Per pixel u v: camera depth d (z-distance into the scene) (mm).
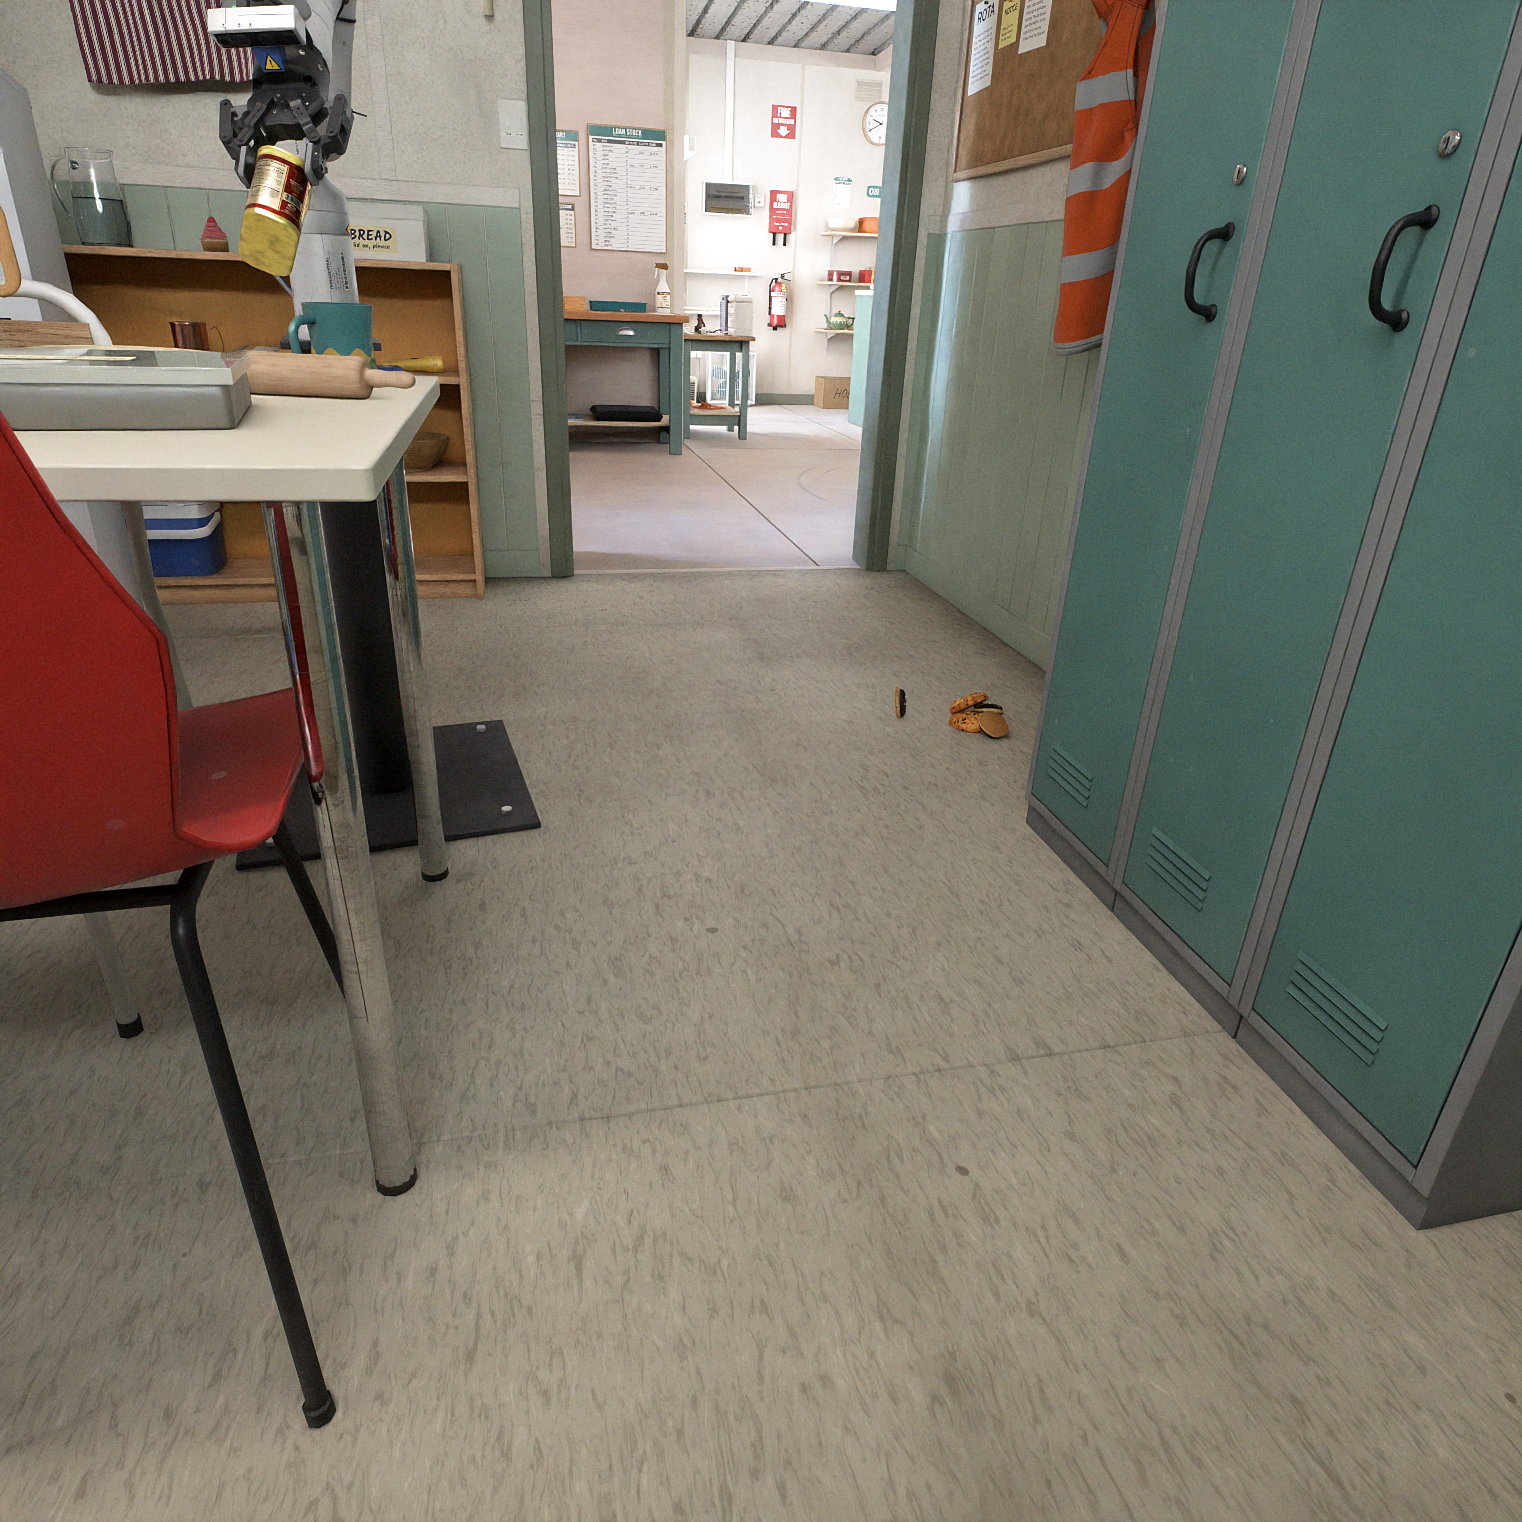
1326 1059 1128
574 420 5624
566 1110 1138
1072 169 2024
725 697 2321
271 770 852
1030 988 1376
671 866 1630
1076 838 1629
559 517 3137
